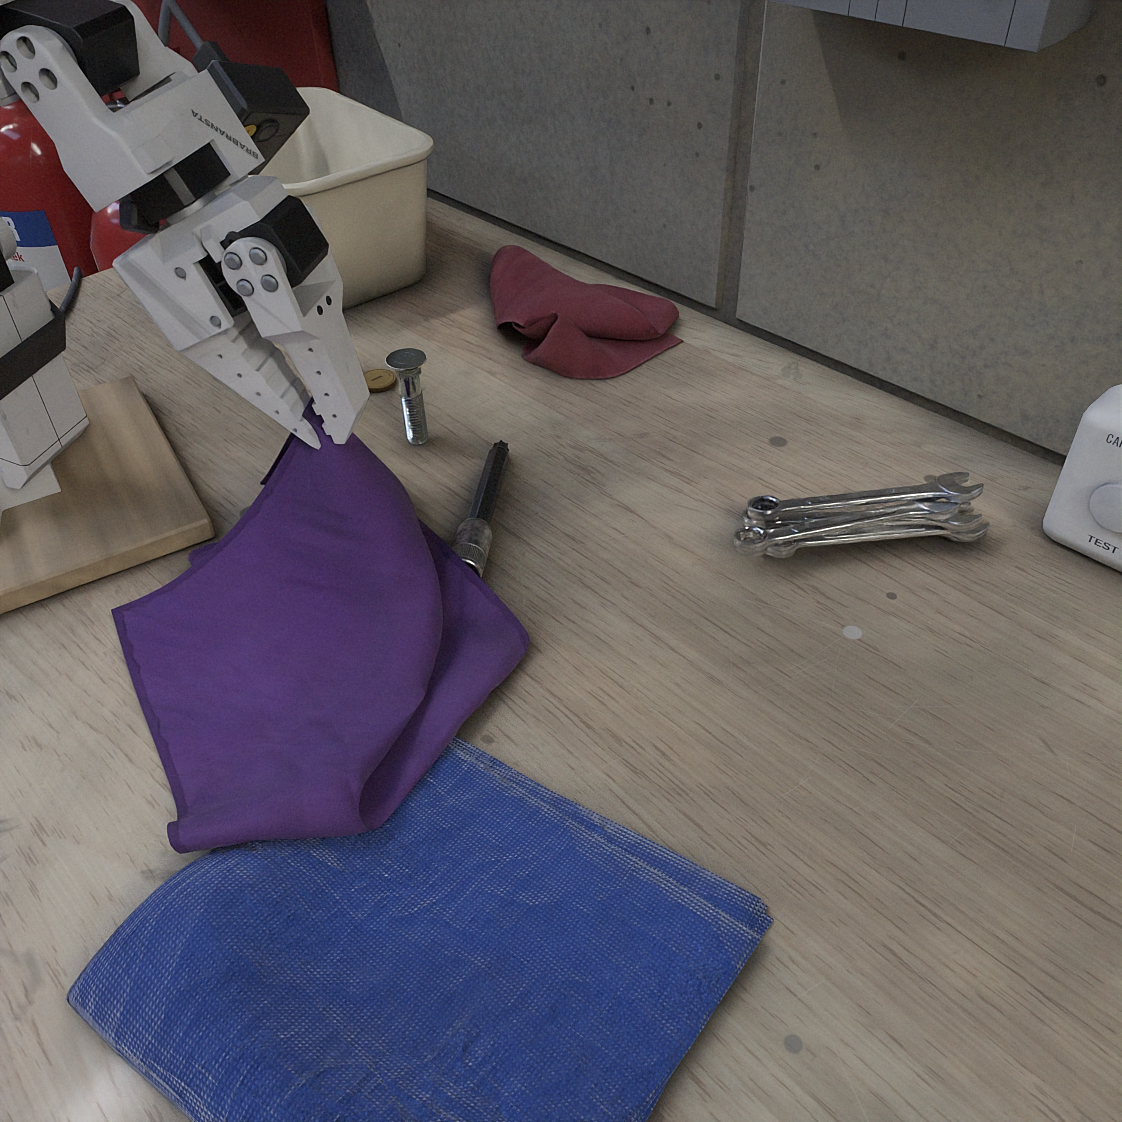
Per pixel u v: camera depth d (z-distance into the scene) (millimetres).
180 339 378
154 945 313
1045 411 512
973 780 374
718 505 499
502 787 371
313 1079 285
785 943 328
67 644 439
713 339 622
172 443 553
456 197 785
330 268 388
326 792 346
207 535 486
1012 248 484
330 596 434
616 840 354
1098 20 412
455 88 724
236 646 432
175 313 371
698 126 585
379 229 641
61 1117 294
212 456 542
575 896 337
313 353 379
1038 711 397
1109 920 331
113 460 520
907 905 337
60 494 500
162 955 310
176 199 348
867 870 347
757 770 380
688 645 429
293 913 325
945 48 462
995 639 427
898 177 509
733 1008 313
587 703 406
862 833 358
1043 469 514
